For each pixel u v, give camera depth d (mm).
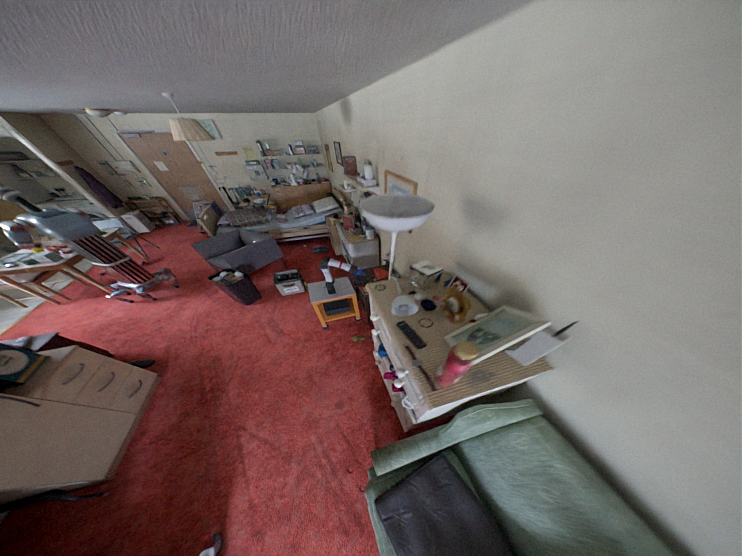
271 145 4457
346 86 1577
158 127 3817
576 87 508
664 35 379
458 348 553
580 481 670
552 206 636
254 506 1231
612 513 612
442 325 939
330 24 629
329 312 2168
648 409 563
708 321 427
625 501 693
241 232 2997
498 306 977
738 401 422
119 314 2542
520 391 1008
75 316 2525
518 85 625
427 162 1162
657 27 383
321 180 4983
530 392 948
